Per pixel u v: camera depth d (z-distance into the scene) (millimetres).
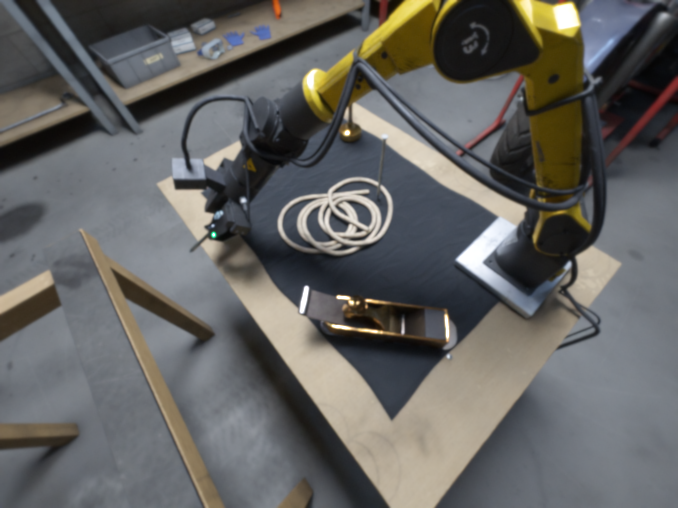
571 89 239
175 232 1297
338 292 495
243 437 869
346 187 624
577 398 882
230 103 1825
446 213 574
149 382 397
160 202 1399
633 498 756
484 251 505
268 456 841
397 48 246
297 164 359
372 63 266
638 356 936
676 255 1120
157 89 1625
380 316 415
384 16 2208
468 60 224
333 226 570
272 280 512
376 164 658
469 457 367
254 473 822
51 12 1200
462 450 371
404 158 663
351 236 538
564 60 224
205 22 1956
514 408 876
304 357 442
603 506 751
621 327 987
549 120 264
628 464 793
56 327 1084
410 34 235
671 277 1074
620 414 855
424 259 521
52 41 1673
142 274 1189
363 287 498
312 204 594
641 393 881
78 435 890
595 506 752
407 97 1768
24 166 1592
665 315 1001
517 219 559
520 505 759
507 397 400
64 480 834
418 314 434
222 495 799
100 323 439
